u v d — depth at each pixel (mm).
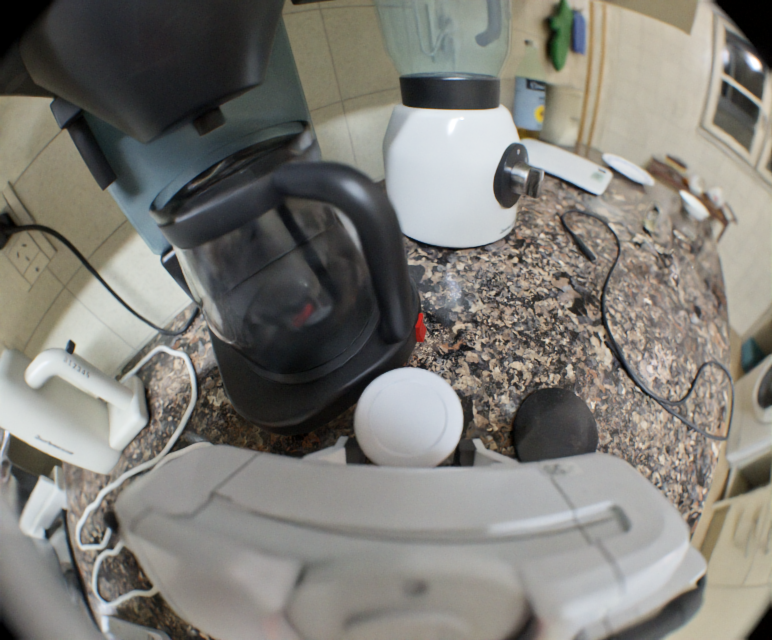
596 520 54
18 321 122
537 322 224
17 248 91
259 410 180
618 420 161
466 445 136
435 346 228
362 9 186
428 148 202
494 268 267
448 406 133
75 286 185
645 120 802
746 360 656
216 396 233
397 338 144
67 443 136
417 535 65
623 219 295
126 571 127
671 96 497
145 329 296
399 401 140
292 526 66
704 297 194
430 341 232
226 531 58
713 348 158
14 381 81
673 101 511
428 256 290
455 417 129
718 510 393
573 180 336
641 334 195
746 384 545
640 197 332
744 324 737
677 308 198
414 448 125
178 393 242
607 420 164
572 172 352
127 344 282
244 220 99
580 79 573
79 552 124
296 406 178
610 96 866
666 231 272
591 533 50
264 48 63
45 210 109
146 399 244
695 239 252
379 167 409
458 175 210
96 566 116
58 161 95
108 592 103
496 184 213
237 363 206
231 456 99
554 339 212
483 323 233
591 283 238
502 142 190
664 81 460
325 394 180
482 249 286
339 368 188
